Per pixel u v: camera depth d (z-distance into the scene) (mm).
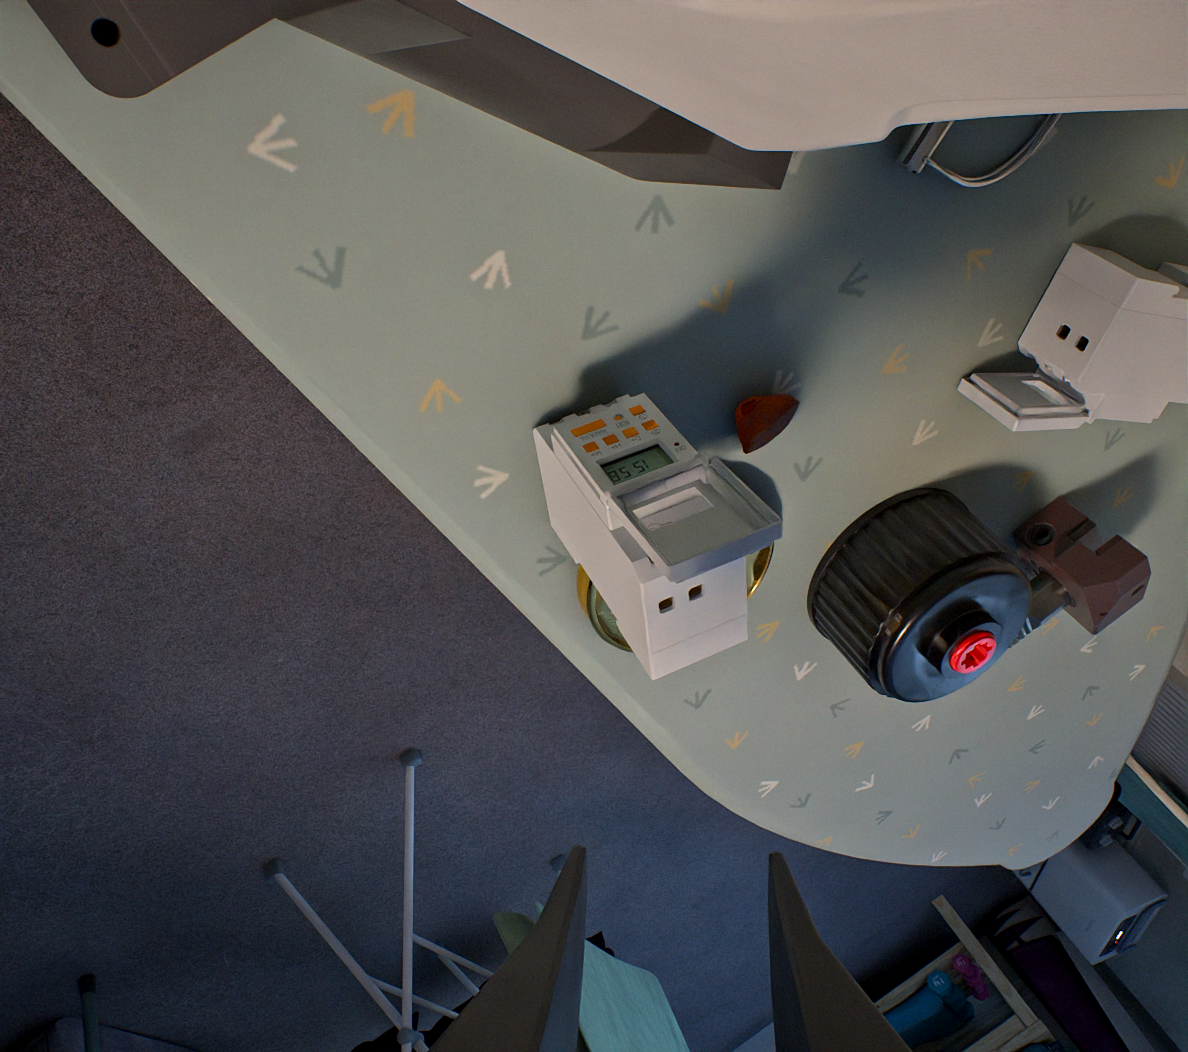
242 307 301
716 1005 2890
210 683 1501
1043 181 398
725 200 346
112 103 257
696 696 503
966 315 424
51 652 1363
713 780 554
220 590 1414
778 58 110
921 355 427
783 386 406
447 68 154
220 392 1247
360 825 1821
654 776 2104
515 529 393
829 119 126
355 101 280
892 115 117
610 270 343
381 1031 2251
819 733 569
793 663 520
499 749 1854
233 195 282
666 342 370
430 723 1741
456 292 325
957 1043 3318
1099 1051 2888
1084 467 523
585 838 2134
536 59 151
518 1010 187
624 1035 1539
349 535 1448
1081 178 405
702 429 402
